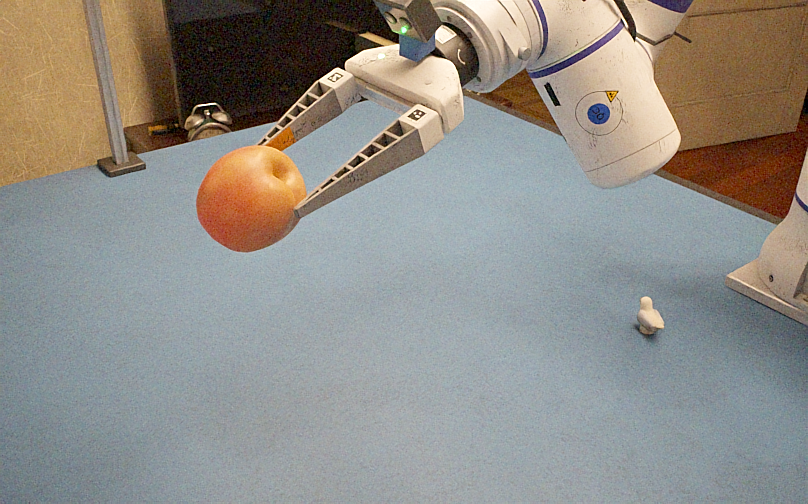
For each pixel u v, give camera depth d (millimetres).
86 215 1123
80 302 929
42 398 780
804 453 733
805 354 867
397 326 899
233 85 1827
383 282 981
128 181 1225
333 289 964
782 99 3534
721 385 818
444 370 831
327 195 571
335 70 668
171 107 1997
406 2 586
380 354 853
